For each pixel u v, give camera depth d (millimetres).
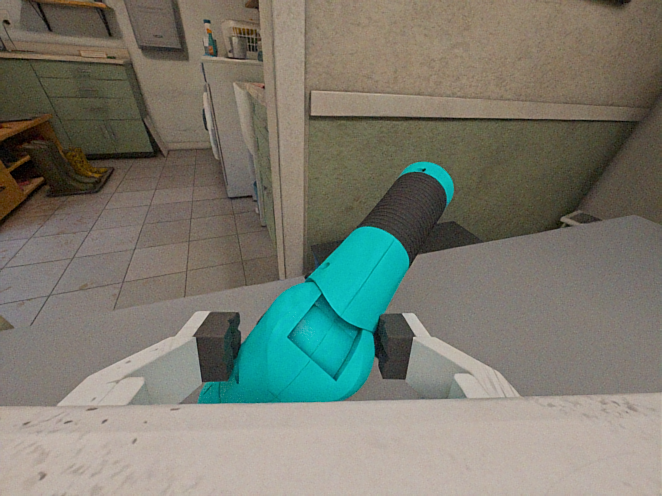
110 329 224
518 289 307
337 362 76
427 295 287
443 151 871
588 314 282
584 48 839
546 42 771
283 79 560
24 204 1857
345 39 573
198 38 2604
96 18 2273
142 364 63
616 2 780
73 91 2260
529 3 681
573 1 725
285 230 800
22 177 2044
